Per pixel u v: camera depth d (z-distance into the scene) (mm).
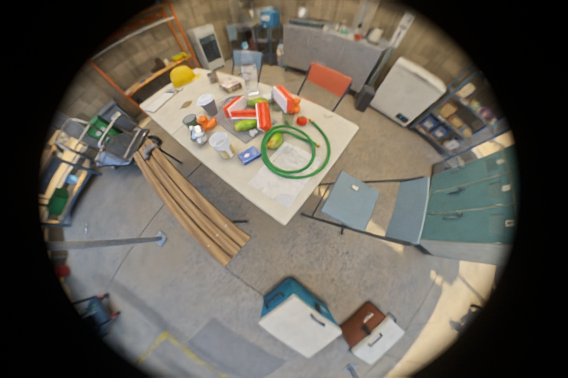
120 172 1371
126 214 1182
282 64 2031
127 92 1203
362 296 956
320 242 1135
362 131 1546
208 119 588
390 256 1068
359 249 1105
